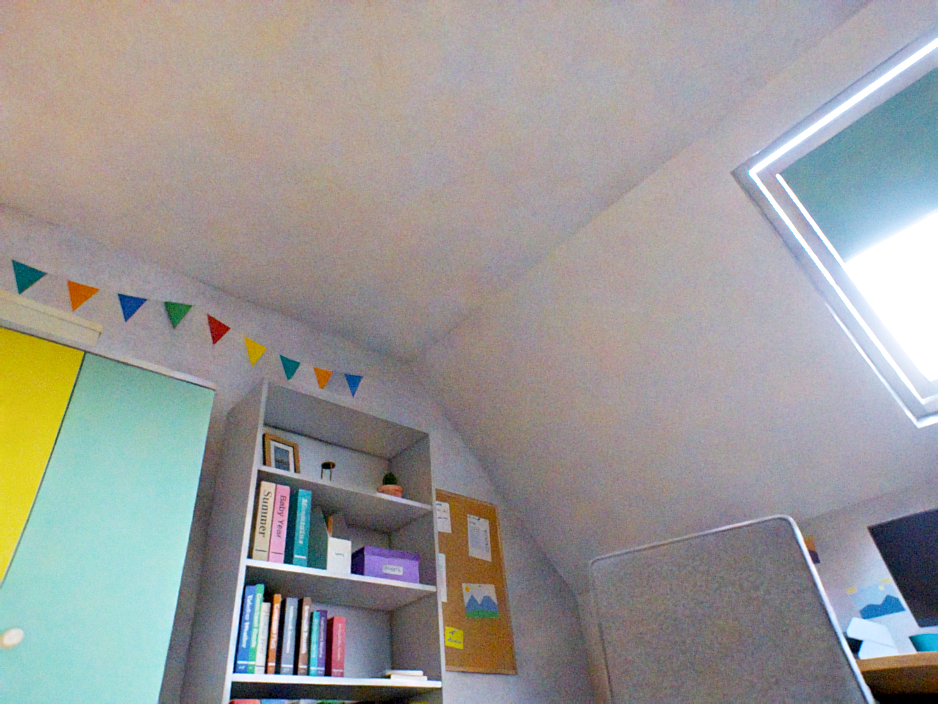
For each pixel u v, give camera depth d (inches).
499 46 79.87
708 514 114.05
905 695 87.23
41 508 57.18
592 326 111.98
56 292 91.53
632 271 105.26
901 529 88.37
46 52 76.35
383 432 107.86
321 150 89.90
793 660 43.51
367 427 105.95
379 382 126.46
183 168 90.45
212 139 87.07
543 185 98.47
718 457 109.45
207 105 82.96
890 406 94.29
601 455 120.25
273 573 80.93
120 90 80.41
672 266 101.97
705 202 96.46
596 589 52.83
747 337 100.35
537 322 116.87
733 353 102.21
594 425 118.71
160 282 103.91
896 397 94.47
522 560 129.35
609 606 51.28
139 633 57.49
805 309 95.09
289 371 112.31
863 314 94.82
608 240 105.37
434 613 93.34
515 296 117.17
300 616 80.39
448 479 126.23
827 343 95.29
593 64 82.97
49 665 52.61
